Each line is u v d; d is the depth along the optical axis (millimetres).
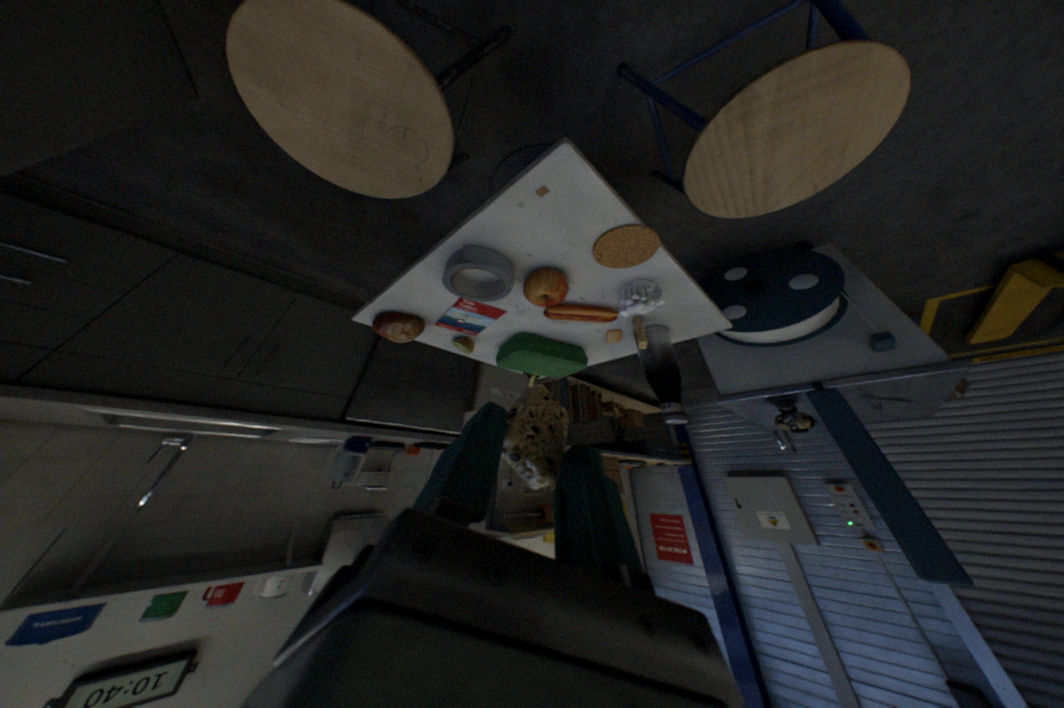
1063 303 1665
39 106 521
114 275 1017
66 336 893
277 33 404
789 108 479
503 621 59
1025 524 1885
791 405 1147
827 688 2090
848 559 2301
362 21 393
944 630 1919
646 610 77
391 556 59
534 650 59
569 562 111
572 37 688
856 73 438
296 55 424
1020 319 1686
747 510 2712
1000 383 2207
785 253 1011
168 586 1029
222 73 754
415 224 1191
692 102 803
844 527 2390
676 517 3153
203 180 1024
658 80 643
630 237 431
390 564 58
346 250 1328
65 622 892
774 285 983
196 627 1139
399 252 1337
